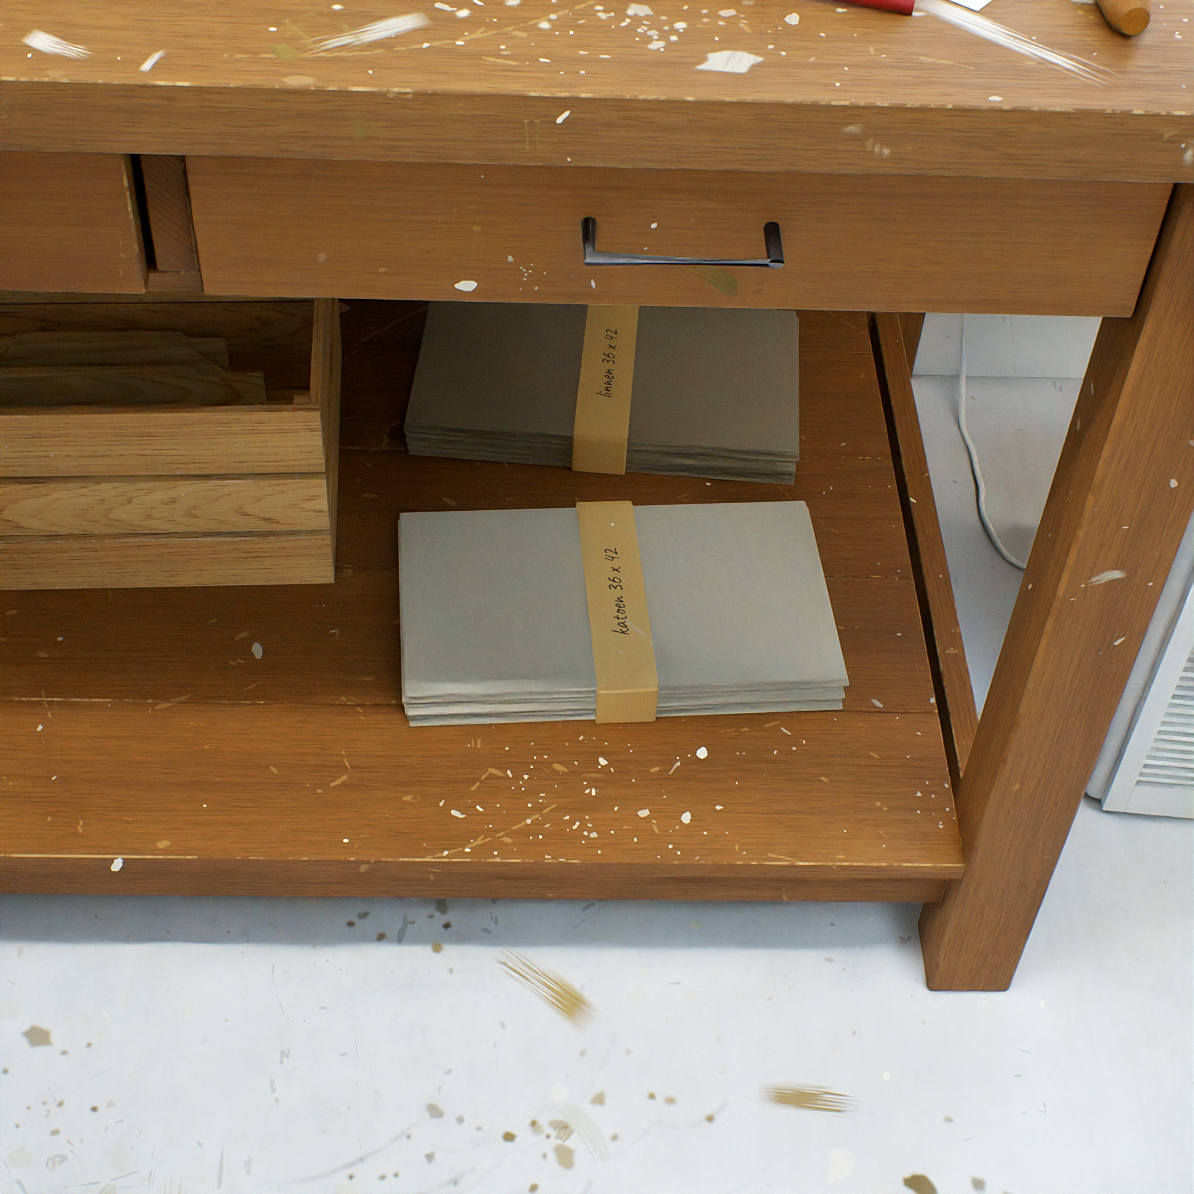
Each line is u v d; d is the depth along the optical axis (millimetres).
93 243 1040
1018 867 1478
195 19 961
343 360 1860
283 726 1546
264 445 1532
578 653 1561
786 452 1740
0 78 918
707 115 940
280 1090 1523
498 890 1540
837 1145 1513
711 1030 1578
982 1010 1603
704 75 947
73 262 1049
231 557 1624
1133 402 1125
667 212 1032
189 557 1620
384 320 1905
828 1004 1600
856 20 990
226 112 933
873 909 1667
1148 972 1636
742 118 942
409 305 1923
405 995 1587
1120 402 1127
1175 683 1600
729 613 1599
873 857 1485
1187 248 1042
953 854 1490
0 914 1622
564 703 1550
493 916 1644
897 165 964
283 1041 1553
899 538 1727
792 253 1054
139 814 1480
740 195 1025
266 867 1467
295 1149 1489
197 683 1573
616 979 1607
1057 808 1422
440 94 928
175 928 1621
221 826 1476
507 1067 1546
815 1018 1590
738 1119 1524
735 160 960
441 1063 1546
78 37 944
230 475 1563
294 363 1840
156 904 1636
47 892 1529
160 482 1554
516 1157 1493
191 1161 1478
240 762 1519
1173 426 1139
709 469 1764
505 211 1030
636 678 1544
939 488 2039
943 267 1063
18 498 1556
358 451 1773
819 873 1488
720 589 1618
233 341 1844
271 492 1571
